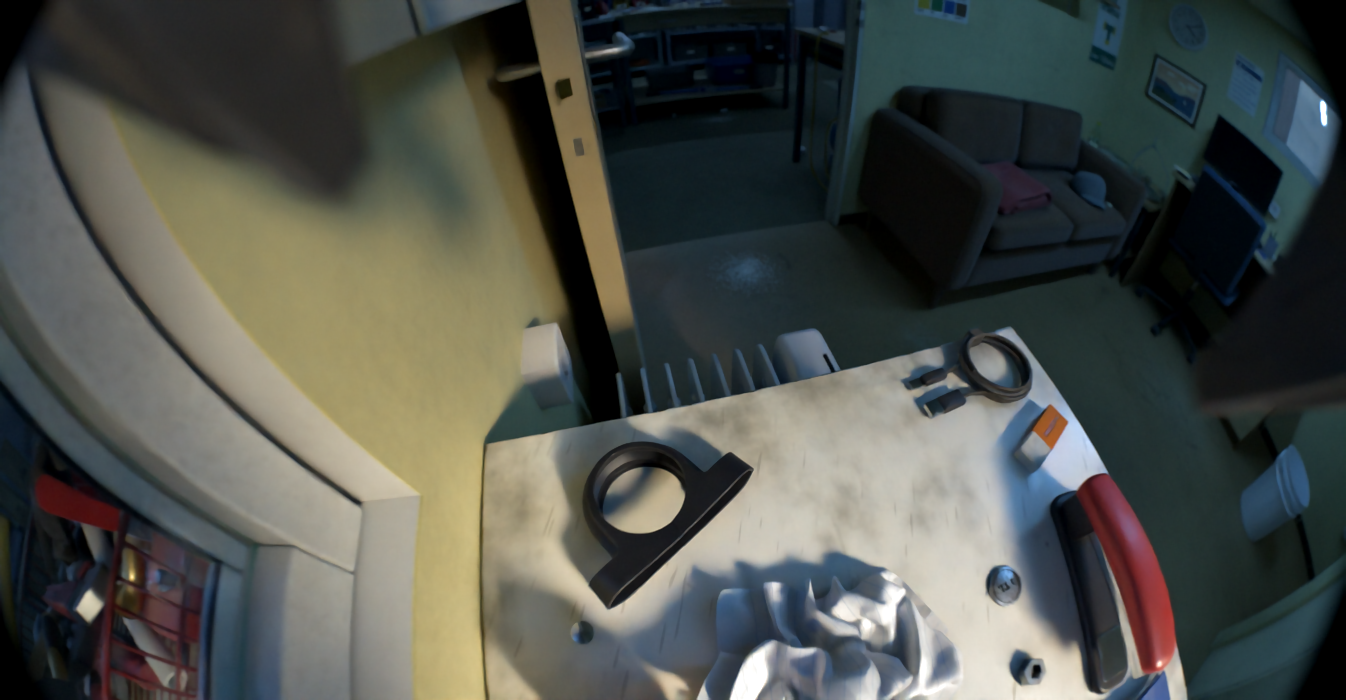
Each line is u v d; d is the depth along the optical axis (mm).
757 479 258
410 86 237
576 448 284
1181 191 970
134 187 50
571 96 387
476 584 225
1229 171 674
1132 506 817
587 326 1080
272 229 114
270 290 113
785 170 2265
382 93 199
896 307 1496
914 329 1417
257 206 105
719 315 1547
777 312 1531
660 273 1735
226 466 104
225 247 90
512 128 560
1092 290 1463
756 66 2805
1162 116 1065
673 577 223
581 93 387
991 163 1266
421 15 101
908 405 279
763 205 2022
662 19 2373
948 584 195
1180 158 1047
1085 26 1032
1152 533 731
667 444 280
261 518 116
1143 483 849
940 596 192
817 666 152
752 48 3932
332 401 143
